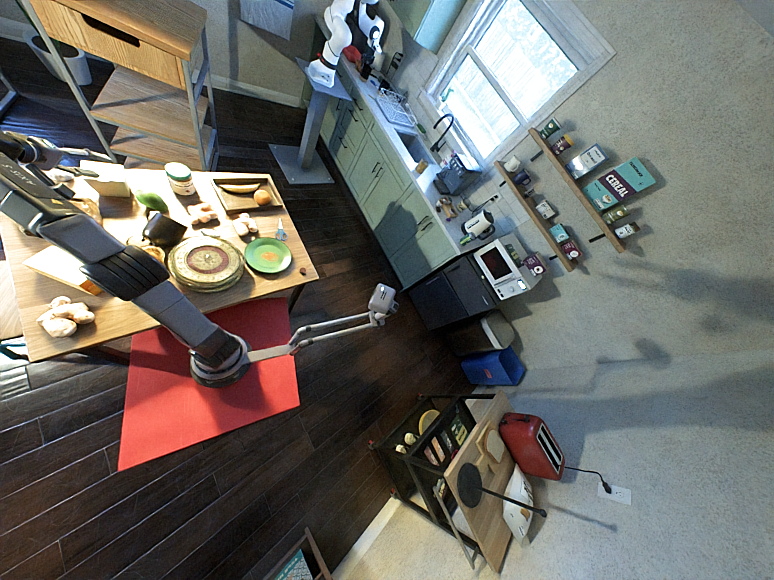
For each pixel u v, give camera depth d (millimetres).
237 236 1010
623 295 1558
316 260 2012
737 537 692
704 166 1187
